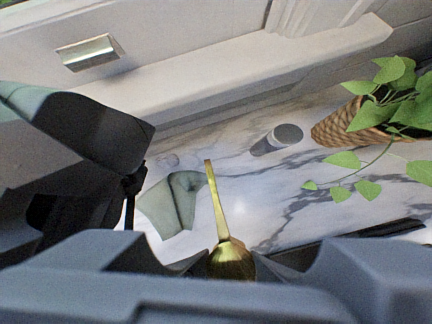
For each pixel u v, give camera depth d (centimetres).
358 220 26.5
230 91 16.1
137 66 15.7
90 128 6.1
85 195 6.4
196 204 29.5
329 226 26.6
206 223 28.4
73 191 5.6
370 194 15.4
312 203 27.8
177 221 27.6
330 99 33.0
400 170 28.1
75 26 10.8
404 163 28.3
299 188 28.7
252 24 15.0
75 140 5.6
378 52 24.4
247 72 14.4
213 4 12.2
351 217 26.7
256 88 22.5
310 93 33.8
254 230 27.4
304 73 22.4
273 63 14.4
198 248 27.4
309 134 31.3
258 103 30.5
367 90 16.1
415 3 15.8
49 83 14.6
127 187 10.9
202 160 31.8
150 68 15.5
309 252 23.7
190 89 14.4
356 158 16.0
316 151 30.3
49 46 11.5
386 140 18.7
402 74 14.7
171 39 14.0
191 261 6.4
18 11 9.6
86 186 5.9
